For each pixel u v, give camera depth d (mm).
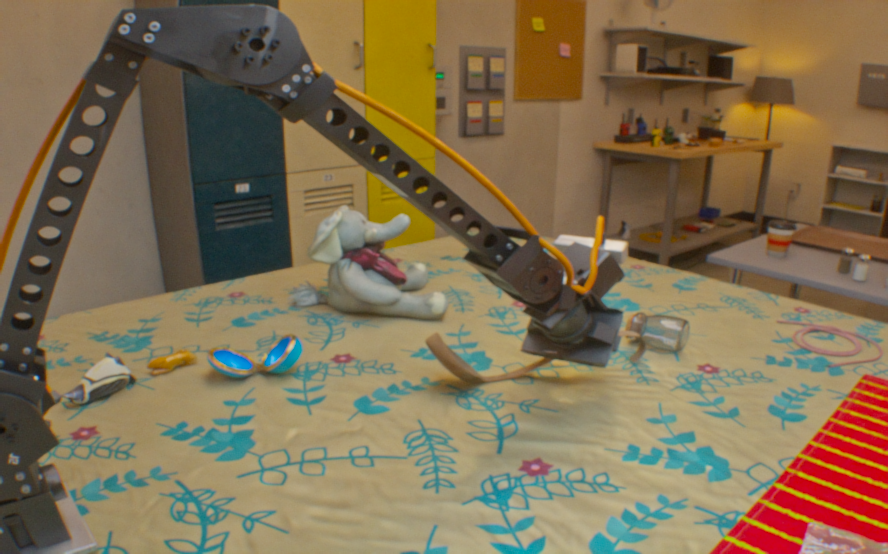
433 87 2283
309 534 543
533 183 3469
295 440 697
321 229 985
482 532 550
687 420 738
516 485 620
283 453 670
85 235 2080
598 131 3703
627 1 3542
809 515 546
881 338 960
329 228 985
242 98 1844
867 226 4495
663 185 4340
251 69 452
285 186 2028
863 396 770
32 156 1888
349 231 1036
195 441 685
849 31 4210
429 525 560
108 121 433
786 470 622
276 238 2063
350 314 1075
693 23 4049
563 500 595
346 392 810
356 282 1022
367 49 2062
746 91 4791
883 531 507
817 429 702
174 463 641
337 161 2124
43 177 1931
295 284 1225
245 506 578
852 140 4440
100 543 507
